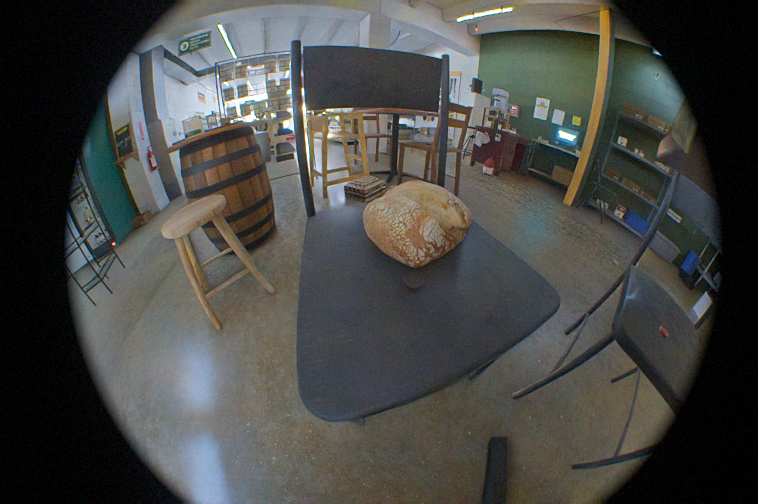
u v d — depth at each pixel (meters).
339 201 1.552
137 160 0.997
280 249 1.020
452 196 0.303
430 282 0.272
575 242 1.242
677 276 0.816
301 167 0.355
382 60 0.301
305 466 0.286
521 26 1.590
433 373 0.170
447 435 0.385
